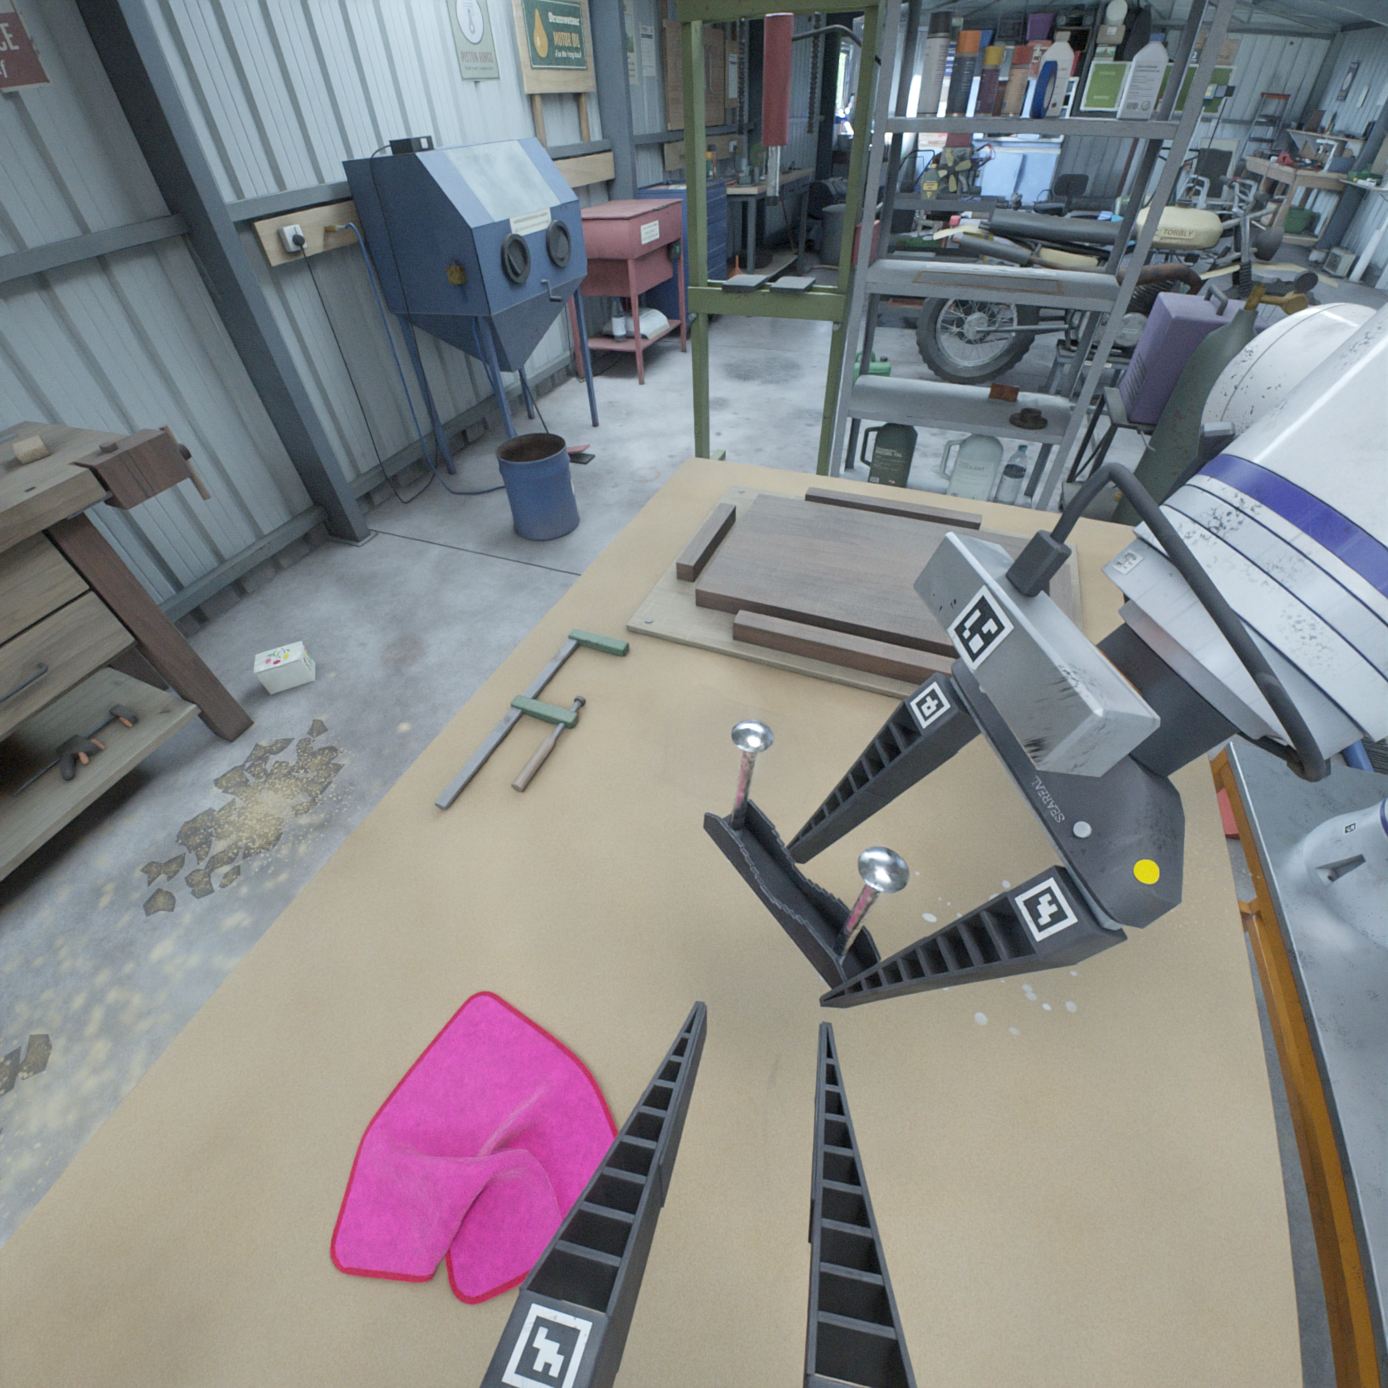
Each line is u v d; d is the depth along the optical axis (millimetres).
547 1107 463
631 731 751
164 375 1957
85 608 1391
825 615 821
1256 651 142
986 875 593
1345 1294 726
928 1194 422
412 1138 460
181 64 1718
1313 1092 604
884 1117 457
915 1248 401
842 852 620
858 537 954
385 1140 453
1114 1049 478
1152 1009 497
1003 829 628
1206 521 173
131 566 2007
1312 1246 902
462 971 554
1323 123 6899
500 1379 133
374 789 1693
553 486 2431
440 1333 380
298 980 553
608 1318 146
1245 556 162
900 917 569
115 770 1544
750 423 3354
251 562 2340
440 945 572
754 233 4515
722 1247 408
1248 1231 388
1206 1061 466
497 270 2338
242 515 2346
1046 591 855
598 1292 164
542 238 2520
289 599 2383
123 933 1415
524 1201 426
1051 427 1986
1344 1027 618
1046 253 2910
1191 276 2699
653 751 727
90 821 1658
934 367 3545
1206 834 608
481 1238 415
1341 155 6275
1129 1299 371
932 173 3815
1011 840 619
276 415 2286
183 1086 491
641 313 3900
